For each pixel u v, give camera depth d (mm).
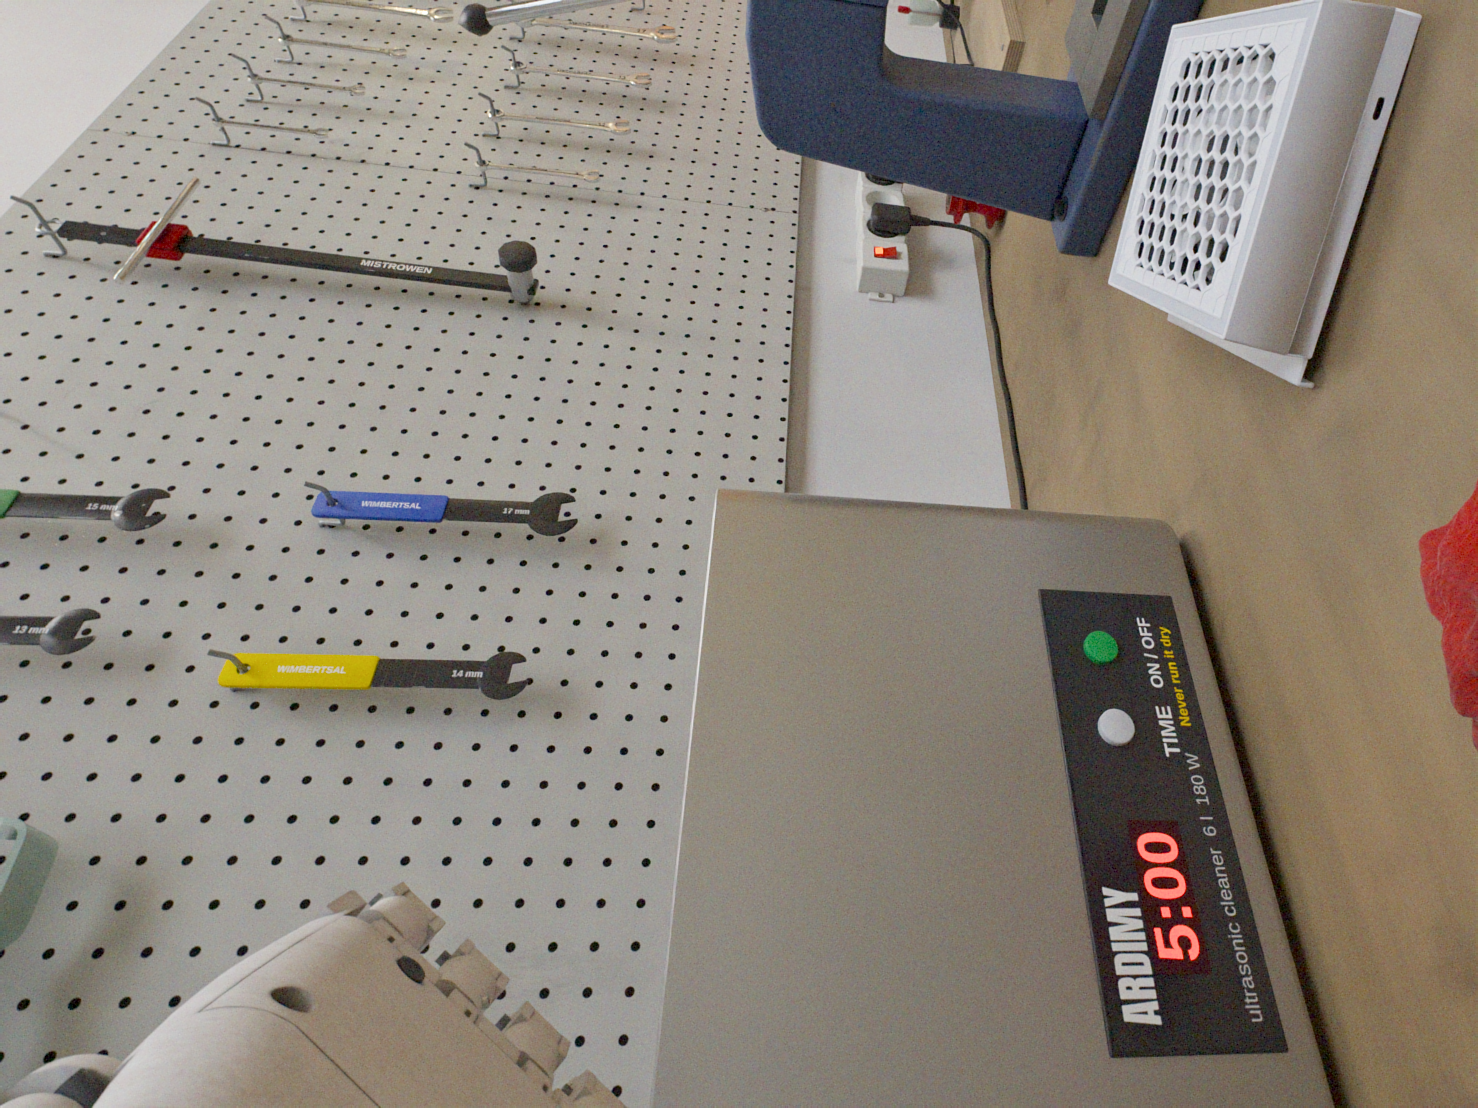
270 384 820
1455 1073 316
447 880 598
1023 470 875
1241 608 476
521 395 863
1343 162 390
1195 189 458
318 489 704
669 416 878
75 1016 523
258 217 949
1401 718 355
